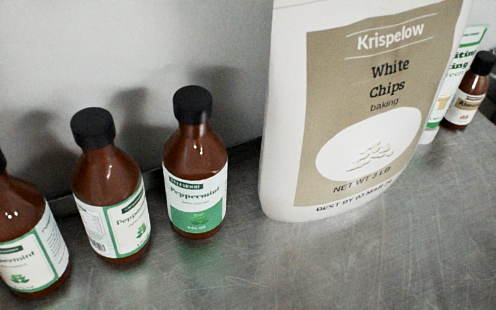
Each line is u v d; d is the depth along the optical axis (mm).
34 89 380
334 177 445
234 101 488
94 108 364
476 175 556
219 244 479
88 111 361
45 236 390
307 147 411
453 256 483
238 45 438
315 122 393
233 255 472
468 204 527
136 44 391
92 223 409
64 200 474
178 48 411
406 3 363
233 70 457
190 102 373
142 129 460
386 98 401
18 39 345
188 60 425
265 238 486
